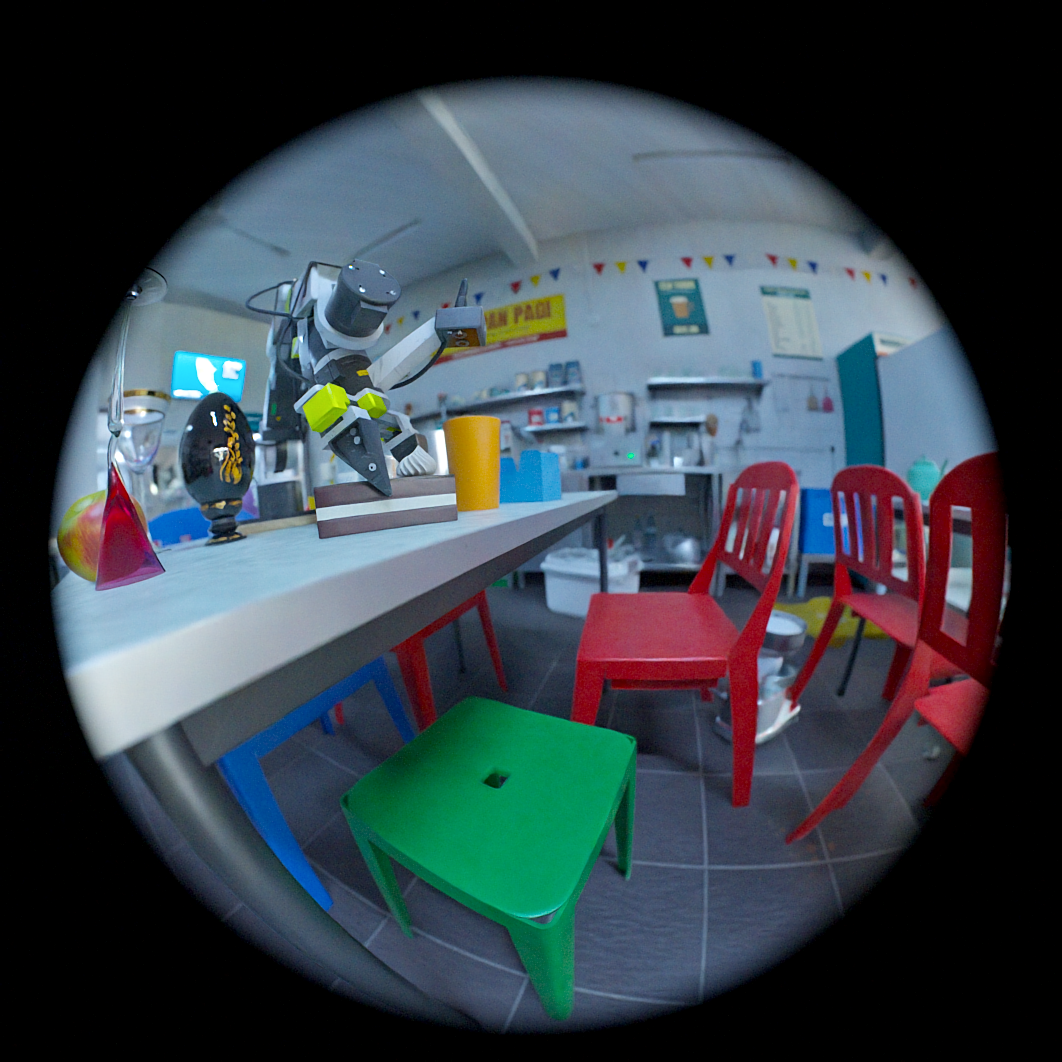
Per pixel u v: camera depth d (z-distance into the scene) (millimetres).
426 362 3177
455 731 433
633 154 1314
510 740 414
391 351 255
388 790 316
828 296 1720
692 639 682
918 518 385
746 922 318
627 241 2230
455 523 265
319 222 1676
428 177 1505
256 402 3124
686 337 2321
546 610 2148
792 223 1604
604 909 423
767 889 369
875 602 684
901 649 721
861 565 616
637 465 2146
